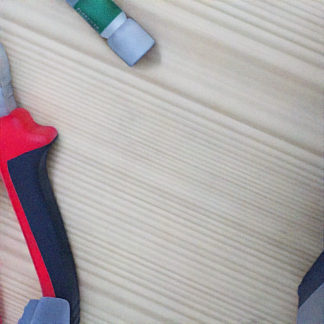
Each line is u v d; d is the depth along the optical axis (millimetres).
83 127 318
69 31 304
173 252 332
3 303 362
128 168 321
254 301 333
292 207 312
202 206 321
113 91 309
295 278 325
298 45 287
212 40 293
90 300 351
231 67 295
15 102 318
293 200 311
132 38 286
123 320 352
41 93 316
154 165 318
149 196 324
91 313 354
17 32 308
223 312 339
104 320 354
